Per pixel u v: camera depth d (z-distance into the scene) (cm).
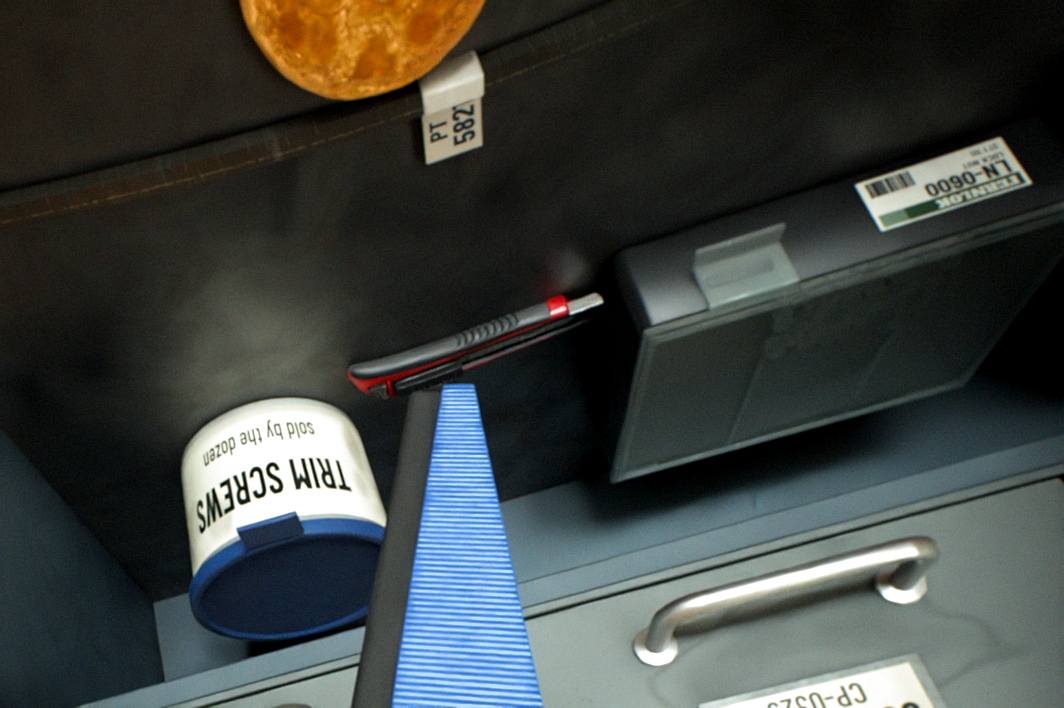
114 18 36.0
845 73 45.5
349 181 44.1
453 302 52.3
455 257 49.5
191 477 57.0
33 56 36.6
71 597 56.9
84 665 55.9
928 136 50.0
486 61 39.8
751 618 36.9
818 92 46.0
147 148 40.6
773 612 36.8
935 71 46.7
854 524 37.6
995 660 34.9
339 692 38.9
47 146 39.7
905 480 38.1
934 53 45.8
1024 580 35.7
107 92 38.3
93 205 41.0
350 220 46.0
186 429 56.9
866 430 69.1
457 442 5.5
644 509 70.0
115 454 57.6
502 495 71.4
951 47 45.8
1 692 44.4
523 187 46.6
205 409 55.7
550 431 65.3
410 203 45.9
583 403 63.3
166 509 63.8
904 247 48.6
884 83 46.5
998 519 36.7
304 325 51.4
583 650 37.6
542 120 43.6
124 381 52.3
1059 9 45.6
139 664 66.7
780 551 38.1
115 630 63.5
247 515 52.8
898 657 35.3
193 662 72.2
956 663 35.0
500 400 61.0
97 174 40.7
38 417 53.5
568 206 48.3
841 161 50.0
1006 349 68.8
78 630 56.5
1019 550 36.1
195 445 57.1
